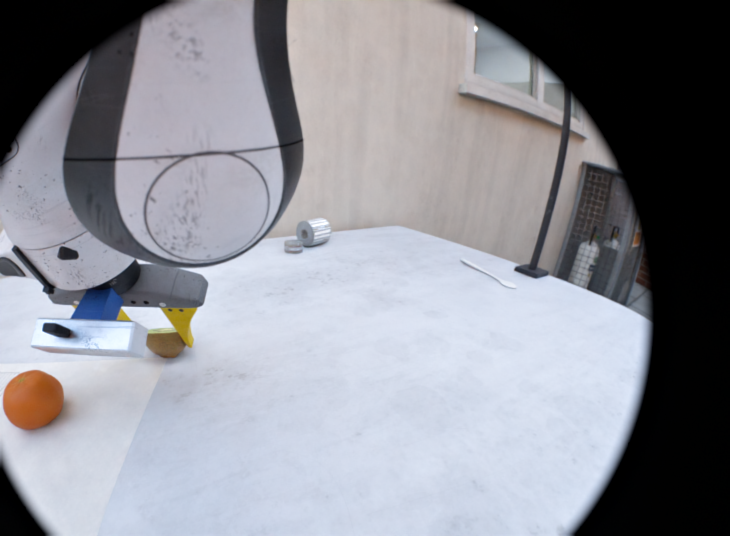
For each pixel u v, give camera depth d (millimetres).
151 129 83
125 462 243
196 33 72
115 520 197
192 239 114
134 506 209
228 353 391
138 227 103
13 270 200
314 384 339
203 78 81
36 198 143
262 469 244
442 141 1094
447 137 1095
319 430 282
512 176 1346
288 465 248
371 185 1050
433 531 197
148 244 111
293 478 238
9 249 180
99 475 229
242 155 101
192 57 76
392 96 934
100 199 95
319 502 220
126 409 298
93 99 75
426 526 201
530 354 389
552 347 404
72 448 250
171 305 272
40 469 225
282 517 209
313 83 820
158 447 260
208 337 425
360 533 198
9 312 487
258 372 357
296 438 273
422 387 335
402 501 219
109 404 303
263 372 357
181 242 113
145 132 83
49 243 165
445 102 1023
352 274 656
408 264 720
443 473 239
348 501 220
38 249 167
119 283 242
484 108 1106
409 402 314
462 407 306
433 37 889
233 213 113
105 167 88
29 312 488
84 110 77
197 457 253
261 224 128
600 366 360
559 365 366
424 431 280
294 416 297
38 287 592
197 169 95
